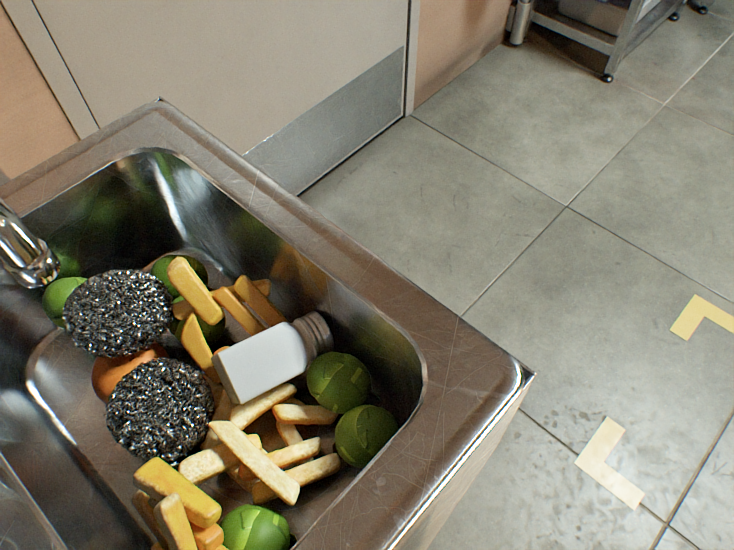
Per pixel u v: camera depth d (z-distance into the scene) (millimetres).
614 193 1657
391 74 1671
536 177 1699
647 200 1640
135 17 990
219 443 468
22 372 541
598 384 1321
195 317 496
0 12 833
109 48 987
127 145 532
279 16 1230
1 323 520
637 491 1184
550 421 1273
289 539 434
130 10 977
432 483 352
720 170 1702
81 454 499
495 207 1634
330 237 464
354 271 446
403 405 461
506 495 1184
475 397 385
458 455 361
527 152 1760
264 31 1222
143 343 506
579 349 1373
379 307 427
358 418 456
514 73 1983
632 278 1487
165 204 578
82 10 918
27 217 491
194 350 496
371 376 499
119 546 411
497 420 377
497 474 1209
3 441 391
